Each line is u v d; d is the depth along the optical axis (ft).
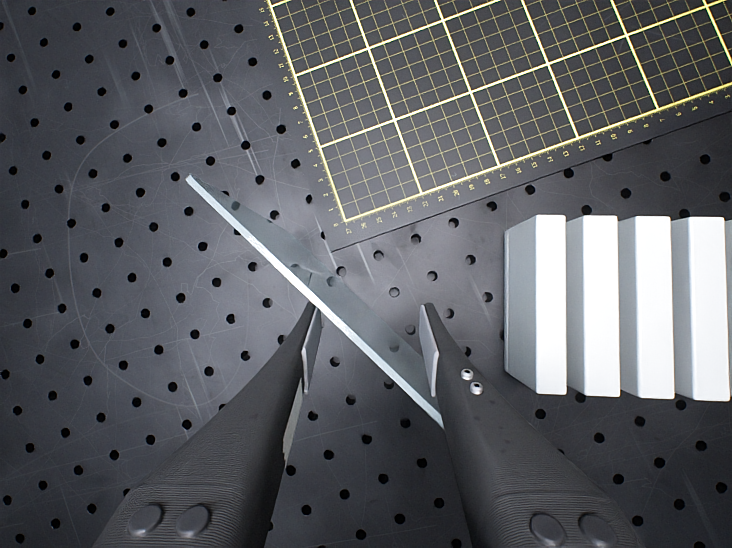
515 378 0.738
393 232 0.770
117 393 0.785
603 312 0.578
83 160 0.821
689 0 0.752
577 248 0.605
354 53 0.788
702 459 0.709
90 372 0.792
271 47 0.800
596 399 0.727
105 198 0.813
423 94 0.774
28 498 0.784
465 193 0.756
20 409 0.813
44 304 0.807
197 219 0.797
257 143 0.799
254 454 0.218
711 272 0.571
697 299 0.570
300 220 0.783
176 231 0.798
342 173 0.774
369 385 0.755
